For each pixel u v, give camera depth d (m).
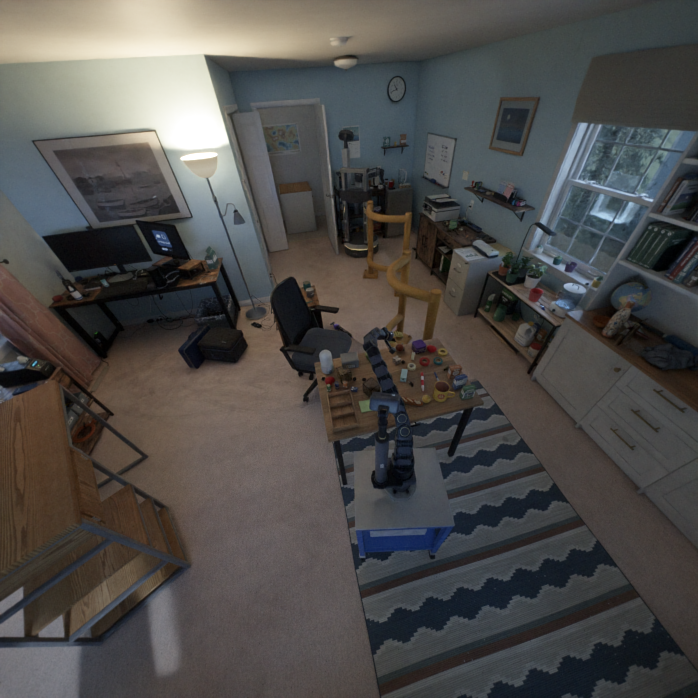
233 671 1.408
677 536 1.719
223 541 1.826
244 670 1.408
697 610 1.480
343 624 1.511
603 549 1.687
